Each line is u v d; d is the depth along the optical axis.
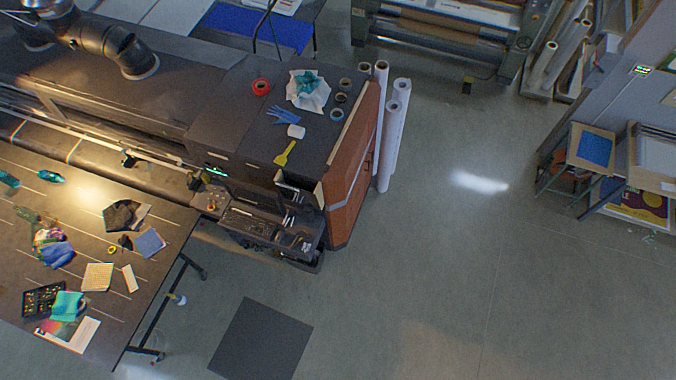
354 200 3.294
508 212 4.035
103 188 3.164
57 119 3.254
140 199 3.115
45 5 2.480
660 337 3.444
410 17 4.598
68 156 3.317
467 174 4.249
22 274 2.831
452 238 3.909
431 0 4.166
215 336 3.492
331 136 2.632
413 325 3.525
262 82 2.822
